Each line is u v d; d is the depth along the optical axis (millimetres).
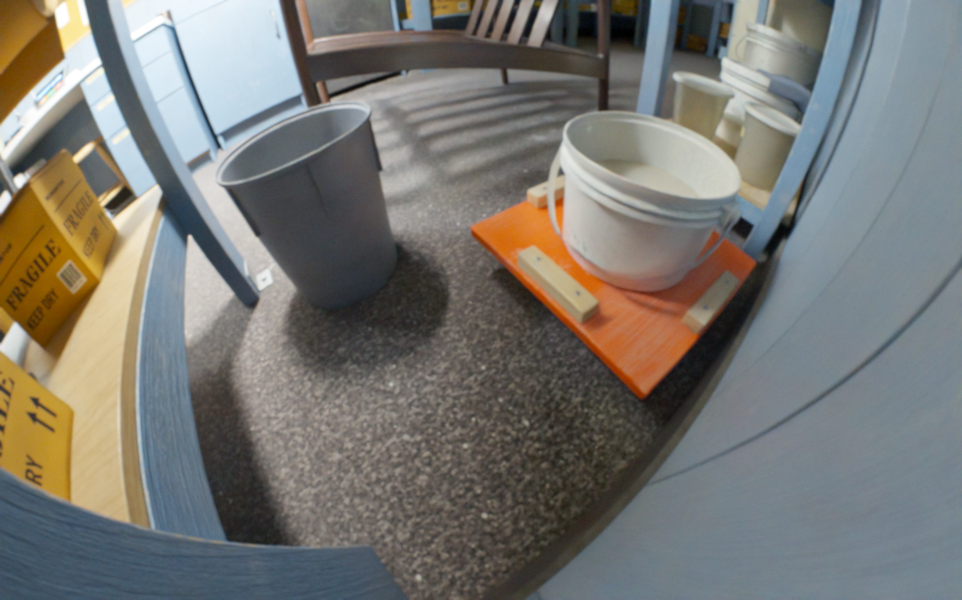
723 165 334
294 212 348
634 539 149
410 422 393
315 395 418
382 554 287
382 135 966
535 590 194
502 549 291
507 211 512
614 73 1472
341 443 374
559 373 427
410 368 442
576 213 380
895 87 74
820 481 50
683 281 404
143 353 169
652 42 420
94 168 867
